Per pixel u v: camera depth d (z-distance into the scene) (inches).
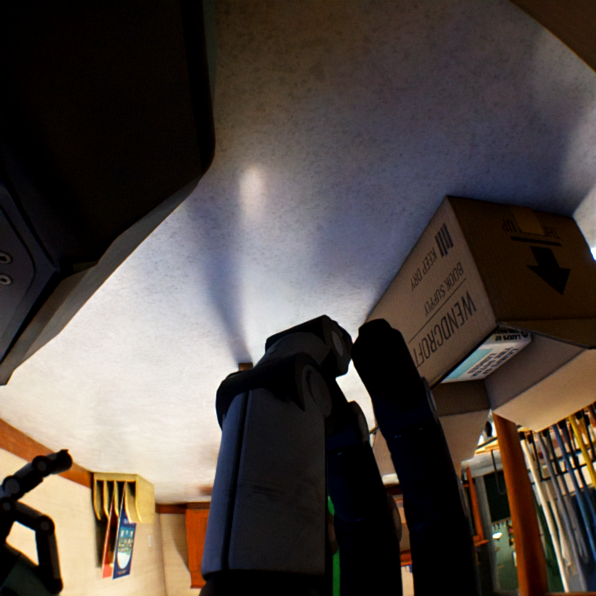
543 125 15.89
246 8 11.25
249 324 28.87
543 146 17.00
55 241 5.33
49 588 8.83
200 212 19.27
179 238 20.64
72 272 5.96
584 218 21.98
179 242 20.90
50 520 10.01
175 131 6.44
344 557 4.32
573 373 22.66
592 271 19.44
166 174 6.84
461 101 14.95
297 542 2.50
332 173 18.07
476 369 28.46
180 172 7.15
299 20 11.82
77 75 4.18
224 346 31.39
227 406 3.69
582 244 20.53
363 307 28.50
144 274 22.81
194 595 135.57
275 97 14.47
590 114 15.08
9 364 8.65
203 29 5.83
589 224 22.55
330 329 5.08
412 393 4.39
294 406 3.41
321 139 16.39
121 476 80.65
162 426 49.05
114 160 5.59
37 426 48.13
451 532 3.89
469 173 18.53
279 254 22.65
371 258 23.79
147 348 30.55
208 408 43.91
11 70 3.22
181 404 42.16
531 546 27.13
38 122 3.95
